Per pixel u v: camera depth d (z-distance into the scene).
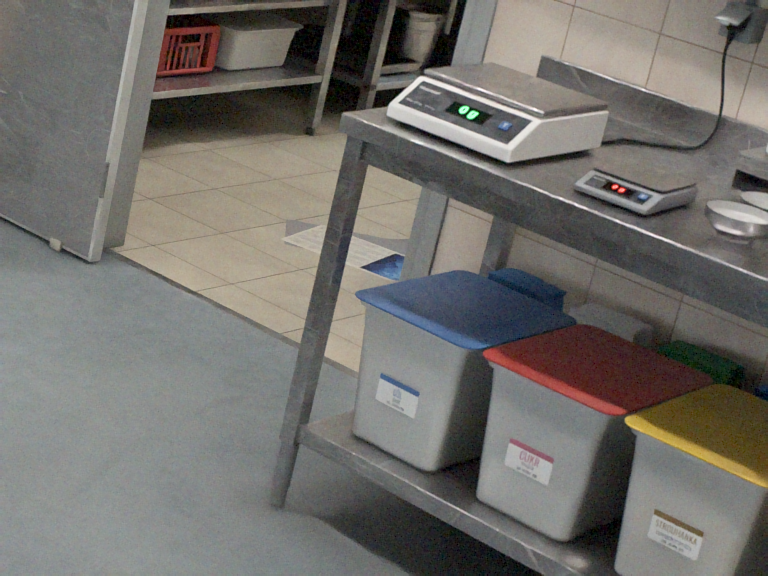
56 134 5.435
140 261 5.515
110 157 5.307
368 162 3.910
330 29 6.919
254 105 7.327
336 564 4.003
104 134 5.304
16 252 5.418
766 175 3.865
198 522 4.077
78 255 5.440
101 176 5.334
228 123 7.031
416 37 7.434
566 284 4.429
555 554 3.750
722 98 4.040
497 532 3.810
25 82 5.495
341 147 6.978
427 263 4.676
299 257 5.773
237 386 4.788
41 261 5.384
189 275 5.473
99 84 5.292
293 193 6.363
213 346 5.007
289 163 6.680
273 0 6.722
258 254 5.738
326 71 6.970
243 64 6.833
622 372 3.848
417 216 4.688
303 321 5.281
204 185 6.285
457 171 3.728
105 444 4.357
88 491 4.128
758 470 3.502
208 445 4.441
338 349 5.130
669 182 3.640
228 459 4.388
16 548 3.846
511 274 4.337
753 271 3.346
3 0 5.514
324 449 4.089
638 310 4.310
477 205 3.742
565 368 3.817
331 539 4.104
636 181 3.609
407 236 6.137
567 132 3.824
